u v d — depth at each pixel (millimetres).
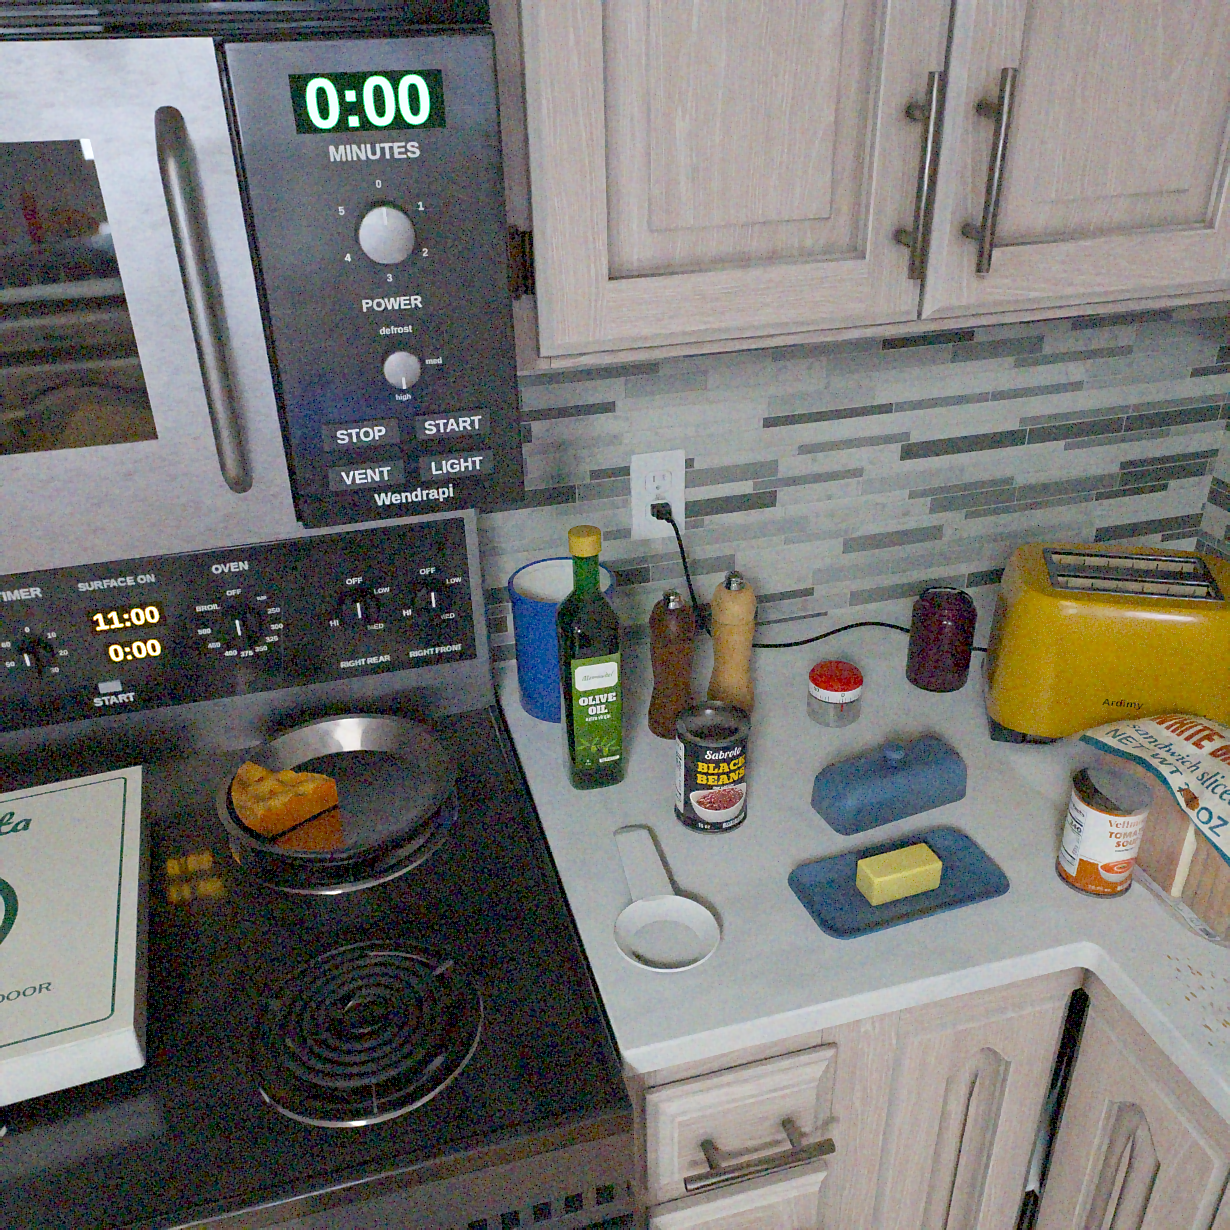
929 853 1039
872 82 897
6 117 699
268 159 747
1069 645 1171
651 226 895
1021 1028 1065
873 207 936
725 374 1330
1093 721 1203
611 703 1151
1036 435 1489
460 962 979
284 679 1249
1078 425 1499
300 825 1125
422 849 1110
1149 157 983
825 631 1493
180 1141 830
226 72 720
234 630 1174
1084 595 1164
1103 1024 1040
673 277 918
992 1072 1101
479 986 955
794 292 952
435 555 1229
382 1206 818
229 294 779
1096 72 935
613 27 830
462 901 1047
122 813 1079
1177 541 1640
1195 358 1500
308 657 1245
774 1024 927
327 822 1128
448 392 851
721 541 1434
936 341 1385
